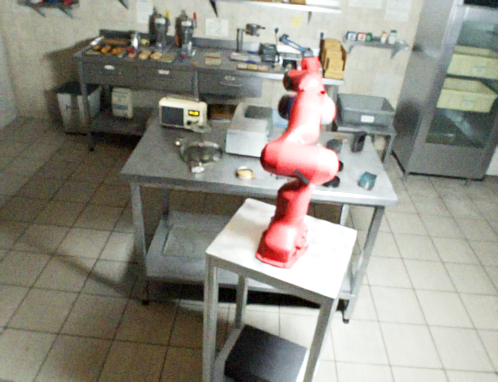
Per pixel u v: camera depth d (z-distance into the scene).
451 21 3.066
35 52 4.083
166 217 2.728
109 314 2.314
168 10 3.825
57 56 4.096
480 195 3.806
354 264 2.850
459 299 2.639
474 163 3.687
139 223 2.075
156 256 2.402
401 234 3.189
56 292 2.412
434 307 2.564
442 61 3.231
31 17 3.904
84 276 2.542
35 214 3.018
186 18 3.650
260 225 1.603
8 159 3.648
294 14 3.795
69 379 1.960
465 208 3.590
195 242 2.534
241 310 2.053
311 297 1.356
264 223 1.617
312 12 3.548
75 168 3.614
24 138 4.010
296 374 1.816
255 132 2.031
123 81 3.508
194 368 2.076
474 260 2.990
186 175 1.917
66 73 4.185
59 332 2.183
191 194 3.420
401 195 3.686
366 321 2.429
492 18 3.043
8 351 2.053
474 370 2.189
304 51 3.766
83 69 3.468
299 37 3.902
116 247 2.794
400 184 3.854
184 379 2.019
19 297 2.354
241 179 1.927
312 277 1.383
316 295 1.343
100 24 3.917
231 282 2.278
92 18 3.890
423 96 3.493
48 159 3.706
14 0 3.826
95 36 3.978
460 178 4.059
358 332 2.355
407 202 3.594
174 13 3.837
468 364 2.219
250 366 1.832
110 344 2.150
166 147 2.137
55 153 3.809
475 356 2.268
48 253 2.684
